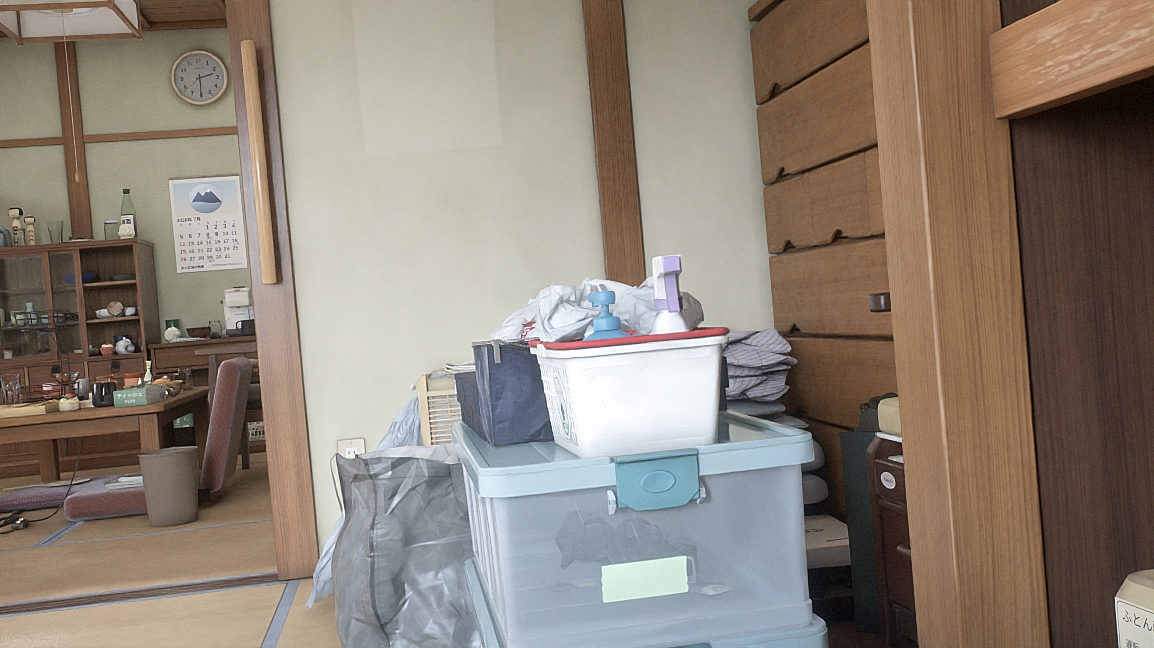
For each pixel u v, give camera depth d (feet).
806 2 9.287
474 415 5.956
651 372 4.607
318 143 10.250
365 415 10.328
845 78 8.651
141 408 14.262
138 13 17.085
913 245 4.345
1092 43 3.650
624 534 6.243
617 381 4.584
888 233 4.553
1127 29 3.475
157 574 10.931
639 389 4.605
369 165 10.324
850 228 8.808
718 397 4.709
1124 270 4.394
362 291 10.319
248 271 22.697
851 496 7.222
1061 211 4.351
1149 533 4.416
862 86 8.362
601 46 10.608
